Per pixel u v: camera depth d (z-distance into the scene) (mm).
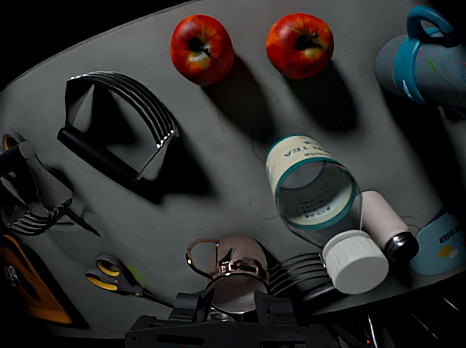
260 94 273
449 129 293
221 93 272
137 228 357
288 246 377
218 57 203
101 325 484
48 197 279
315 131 294
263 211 346
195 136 295
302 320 891
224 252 305
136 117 282
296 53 204
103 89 266
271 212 347
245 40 248
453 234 376
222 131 292
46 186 281
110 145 298
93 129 287
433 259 403
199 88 269
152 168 313
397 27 239
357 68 261
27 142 265
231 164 312
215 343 141
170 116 283
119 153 303
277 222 356
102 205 338
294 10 234
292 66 211
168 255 383
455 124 289
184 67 209
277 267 398
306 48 206
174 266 394
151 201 336
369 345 246
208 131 292
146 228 357
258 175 320
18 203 324
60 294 437
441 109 281
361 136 297
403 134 296
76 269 401
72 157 304
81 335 513
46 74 254
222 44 202
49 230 360
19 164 264
